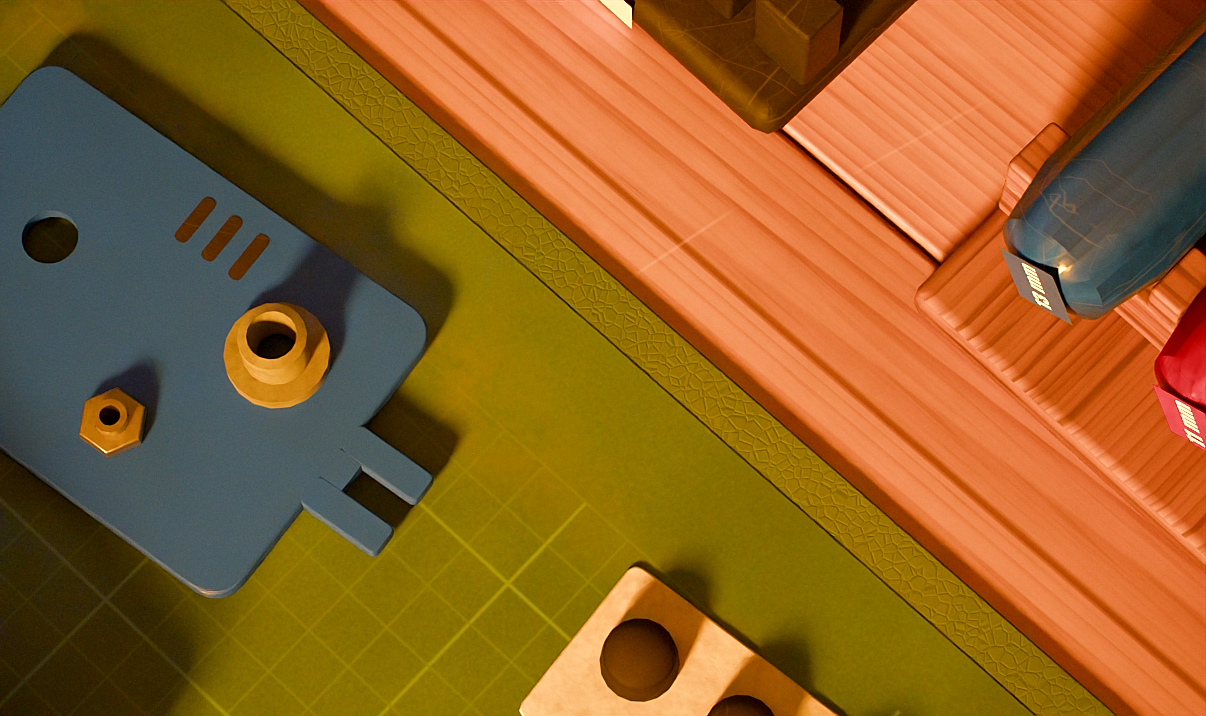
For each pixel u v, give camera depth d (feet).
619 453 1.888
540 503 1.879
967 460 1.892
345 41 1.988
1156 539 1.874
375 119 1.963
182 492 1.864
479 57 1.984
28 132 1.941
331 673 1.846
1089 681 1.846
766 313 1.925
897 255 1.936
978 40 1.983
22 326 1.899
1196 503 1.854
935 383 1.908
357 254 1.933
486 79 1.978
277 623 1.856
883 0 1.959
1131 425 1.870
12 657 1.851
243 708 1.840
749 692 1.836
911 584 1.860
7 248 1.916
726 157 1.959
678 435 1.892
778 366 1.913
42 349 1.894
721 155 1.960
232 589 1.845
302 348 1.854
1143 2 1.991
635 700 1.833
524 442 1.891
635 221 1.946
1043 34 1.984
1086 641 1.854
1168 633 1.855
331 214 1.942
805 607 1.856
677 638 1.847
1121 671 1.848
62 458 1.871
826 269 1.934
